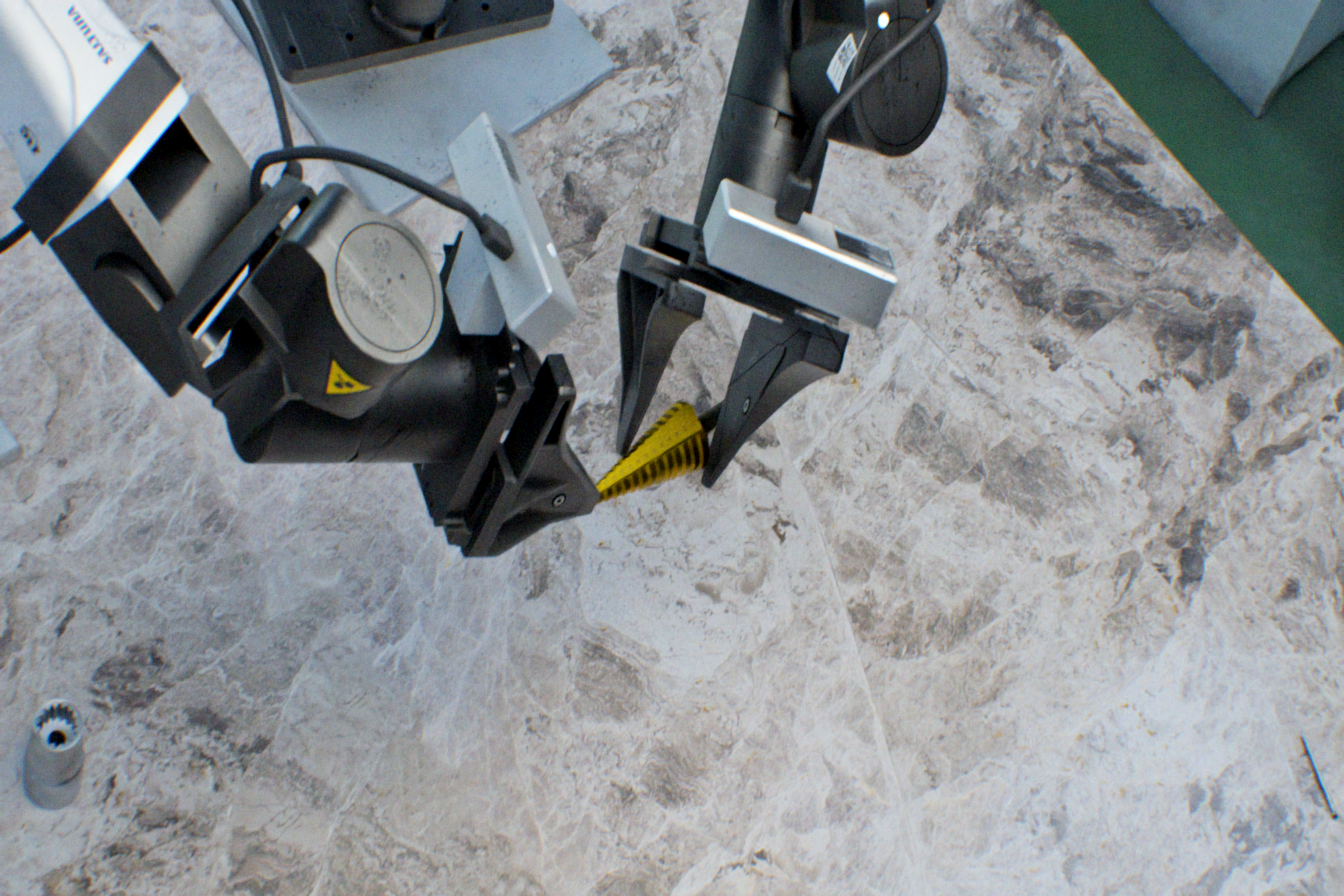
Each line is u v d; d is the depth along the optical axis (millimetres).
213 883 1308
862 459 1563
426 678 1401
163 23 1586
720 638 1468
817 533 1525
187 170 1087
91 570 1380
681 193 1632
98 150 1054
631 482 1262
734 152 1205
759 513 1520
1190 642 1560
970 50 1771
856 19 1139
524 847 1366
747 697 1452
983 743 1481
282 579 1408
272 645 1386
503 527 1202
